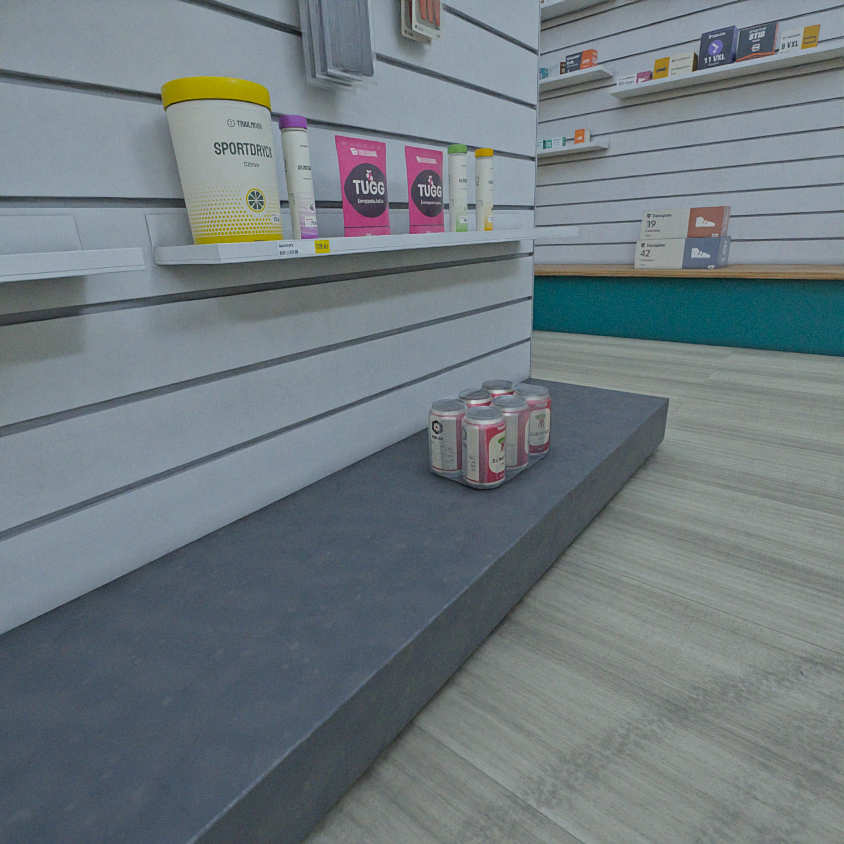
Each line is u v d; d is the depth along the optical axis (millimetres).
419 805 452
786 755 477
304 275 716
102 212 511
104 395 545
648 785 458
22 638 505
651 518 878
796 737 493
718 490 958
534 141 1119
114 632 508
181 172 504
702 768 470
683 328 2131
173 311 585
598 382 1661
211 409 645
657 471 1044
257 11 593
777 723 508
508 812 443
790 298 1867
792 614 648
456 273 989
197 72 555
